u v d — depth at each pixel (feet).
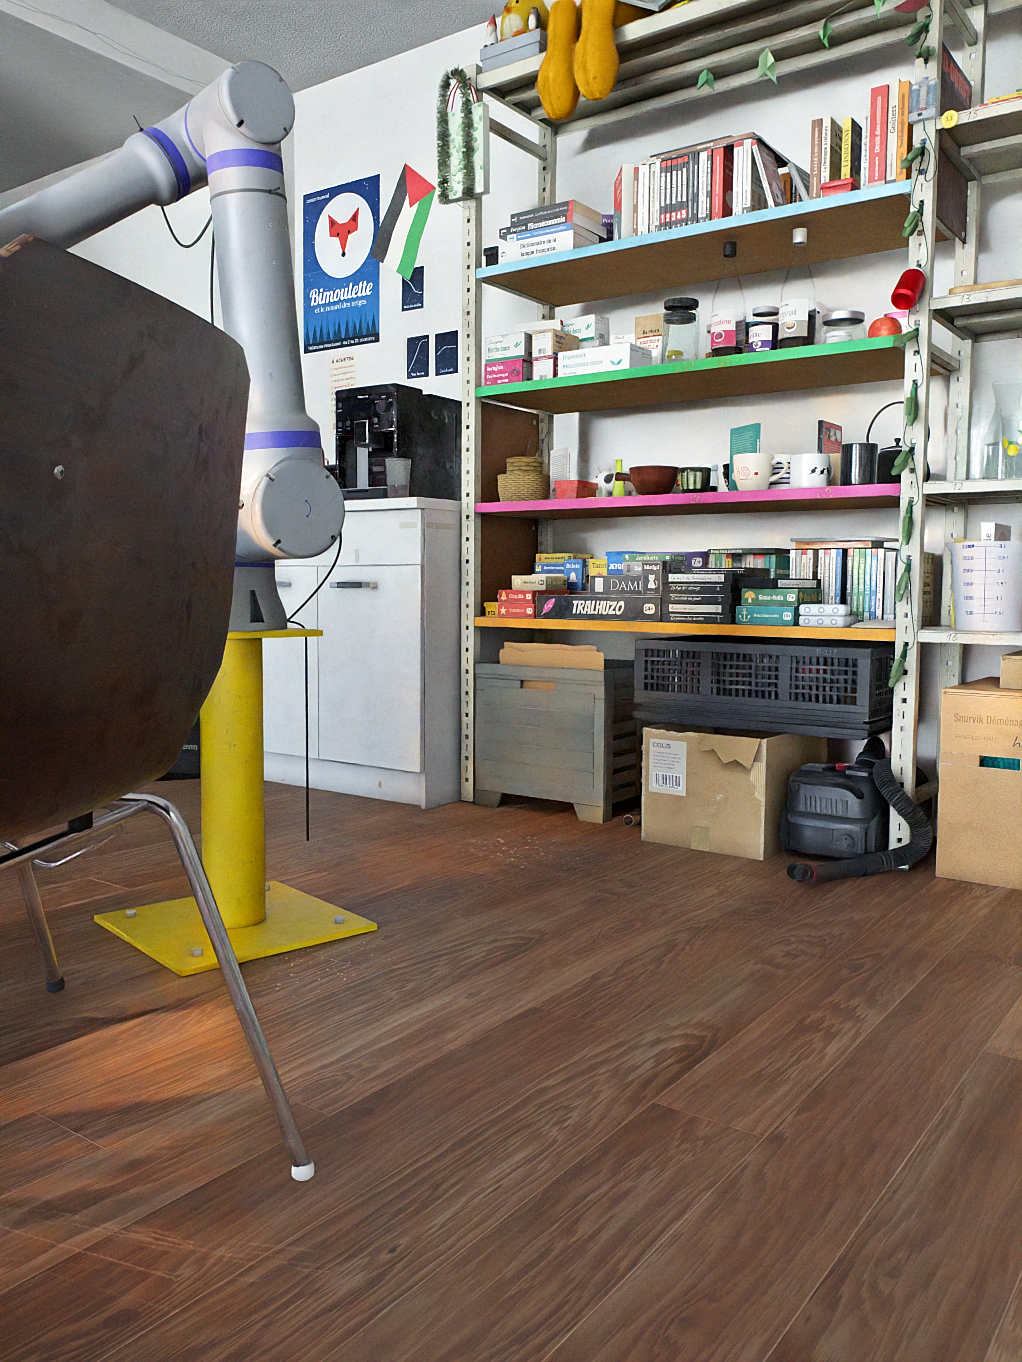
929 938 6.433
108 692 2.755
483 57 9.785
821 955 6.125
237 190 5.479
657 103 10.172
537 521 11.108
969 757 7.626
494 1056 4.791
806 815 8.139
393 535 9.958
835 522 10.066
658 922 6.704
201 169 5.818
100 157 14.671
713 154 8.634
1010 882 7.514
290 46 12.591
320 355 13.802
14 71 12.261
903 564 7.841
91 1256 3.355
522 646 9.907
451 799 10.315
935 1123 4.219
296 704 10.845
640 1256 3.373
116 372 2.549
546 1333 3.024
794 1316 3.102
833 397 10.008
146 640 2.905
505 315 12.097
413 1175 3.825
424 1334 3.017
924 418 7.696
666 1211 3.616
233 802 6.337
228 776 6.319
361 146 13.190
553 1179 3.808
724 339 8.645
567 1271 3.297
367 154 13.141
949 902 7.167
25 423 2.306
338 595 10.413
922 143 7.582
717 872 7.877
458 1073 4.623
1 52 11.821
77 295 2.376
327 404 13.782
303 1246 3.413
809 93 9.970
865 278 9.775
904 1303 3.160
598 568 10.269
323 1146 4.018
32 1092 4.427
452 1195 3.702
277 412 5.644
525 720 9.835
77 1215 3.572
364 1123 4.190
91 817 3.301
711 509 9.492
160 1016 5.208
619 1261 3.347
